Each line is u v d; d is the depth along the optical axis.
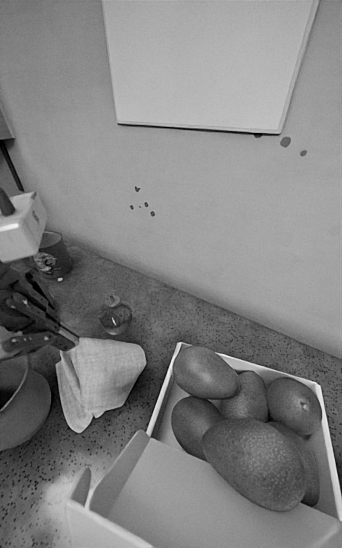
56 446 0.314
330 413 0.344
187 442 0.271
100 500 0.154
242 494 0.202
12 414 0.258
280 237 0.372
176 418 0.293
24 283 0.229
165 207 0.470
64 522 0.258
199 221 0.442
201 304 0.524
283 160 0.310
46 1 0.367
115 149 0.457
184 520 0.169
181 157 0.389
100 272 0.621
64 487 0.281
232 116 0.309
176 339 0.449
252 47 0.260
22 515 0.262
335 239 0.329
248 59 0.268
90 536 0.109
